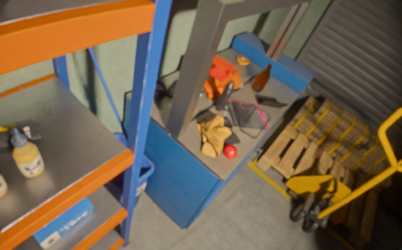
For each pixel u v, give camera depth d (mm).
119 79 1025
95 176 548
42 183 497
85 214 840
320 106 2275
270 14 1982
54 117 621
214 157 970
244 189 1842
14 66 228
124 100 1155
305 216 1687
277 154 2002
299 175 1910
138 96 476
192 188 1090
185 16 1098
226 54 1600
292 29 1361
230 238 1547
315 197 1697
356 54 2164
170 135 1008
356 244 1750
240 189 1831
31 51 234
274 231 1668
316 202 1668
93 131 629
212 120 968
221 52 1599
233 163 977
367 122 2373
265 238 1613
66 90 697
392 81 2058
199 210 1155
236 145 1052
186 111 859
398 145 2255
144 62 413
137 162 668
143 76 434
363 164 2025
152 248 1371
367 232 1703
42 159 534
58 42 254
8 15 222
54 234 730
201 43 675
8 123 565
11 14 224
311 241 1689
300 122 2253
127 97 1078
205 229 1542
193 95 804
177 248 1412
